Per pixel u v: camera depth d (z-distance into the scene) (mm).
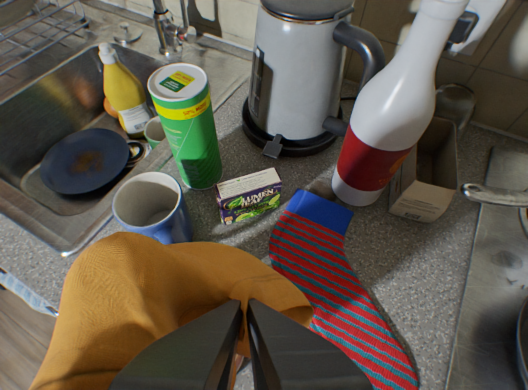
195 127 359
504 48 446
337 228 426
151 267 109
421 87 286
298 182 476
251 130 512
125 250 110
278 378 65
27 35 718
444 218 441
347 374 66
